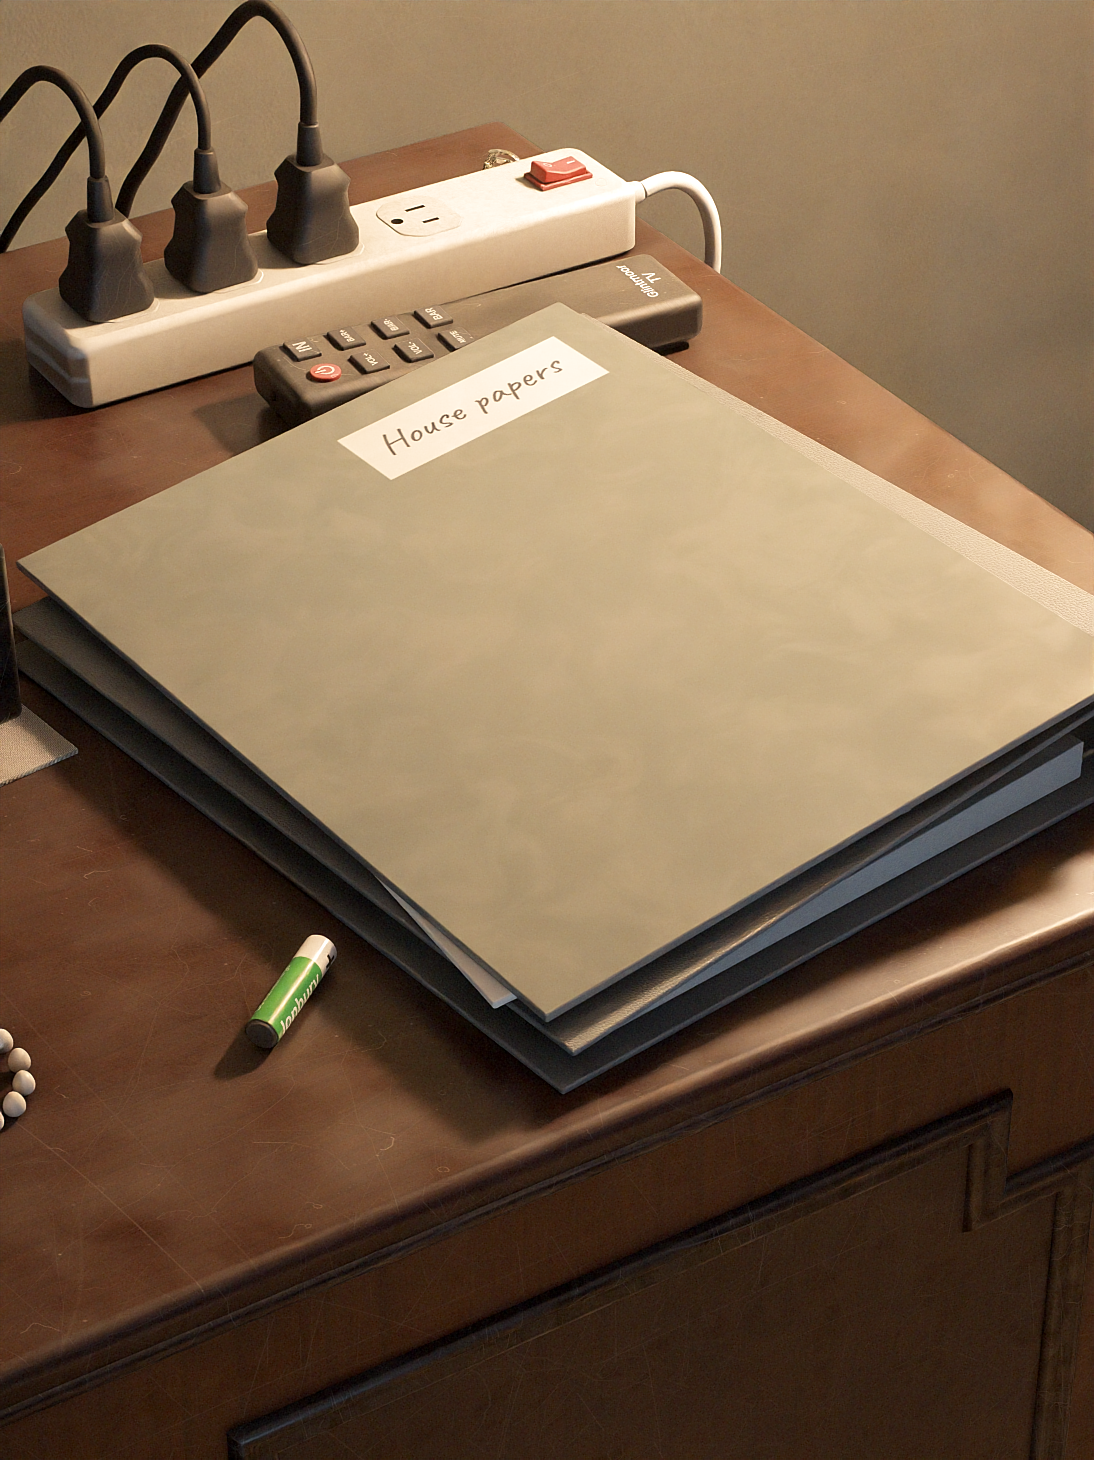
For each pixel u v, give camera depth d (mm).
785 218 1912
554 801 1068
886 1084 1103
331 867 1067
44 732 1149
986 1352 1206
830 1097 1091
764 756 1076
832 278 1953
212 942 1060
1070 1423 1258
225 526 1200
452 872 1047
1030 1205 1177
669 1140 1005
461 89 1754
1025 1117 1152
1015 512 1264
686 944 1025
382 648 1137
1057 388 2096
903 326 2001
